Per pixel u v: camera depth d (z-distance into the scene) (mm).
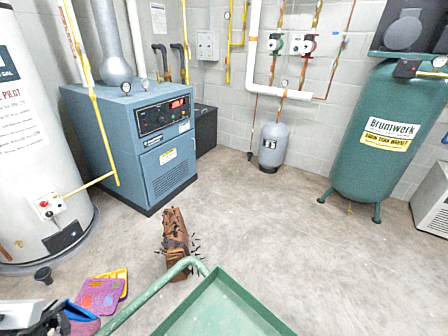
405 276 1449
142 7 2120
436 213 1655
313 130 2294
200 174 2424
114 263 1467
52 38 1595
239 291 545
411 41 1268
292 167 2610
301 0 1852
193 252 1558
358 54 1809
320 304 1279
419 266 1513
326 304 1280
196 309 529
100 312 1165
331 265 1500
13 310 241
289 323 1190
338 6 1741
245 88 2496
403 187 2078
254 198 2093
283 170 2546
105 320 1177
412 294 1345
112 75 1625
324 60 1958
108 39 1542
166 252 1193
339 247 1632
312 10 1842
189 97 1796
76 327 434
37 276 1288
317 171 2479
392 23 1359
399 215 1948
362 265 1507
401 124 1390
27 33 1471
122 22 1999
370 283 1398
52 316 336
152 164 1651
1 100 966
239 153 2880
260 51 2222
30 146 1116
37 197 1149
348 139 1705
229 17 2122
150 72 2443
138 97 1445
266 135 2223
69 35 1464
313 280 1404
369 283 1397
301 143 2431
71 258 1490
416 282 1412
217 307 534
